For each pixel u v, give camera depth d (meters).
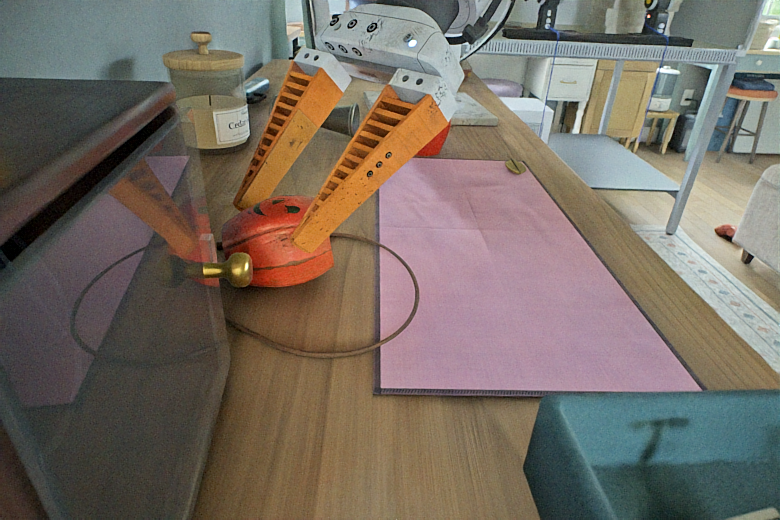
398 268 0.361
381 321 0.304
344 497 0.202
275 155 0.336
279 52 1.444
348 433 0.231
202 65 0.514
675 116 3.514
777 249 1.975
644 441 0.111
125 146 0.183
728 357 0.291
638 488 0.109
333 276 0.350
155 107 0.160
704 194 2.953
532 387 0.260
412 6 0.308
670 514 0.104
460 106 0.766
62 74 0.444
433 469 0.216
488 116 0.737
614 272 0.372
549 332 0.302
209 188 0.481
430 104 0.281
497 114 0.804
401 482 0.209
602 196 2.854
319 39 0.345
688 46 1.991
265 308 0.313
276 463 0.215
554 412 0.101
